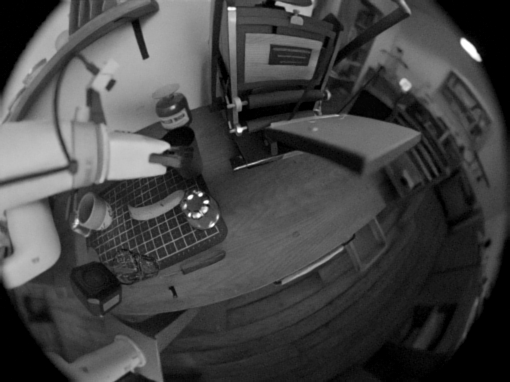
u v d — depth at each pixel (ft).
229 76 0.765
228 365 1.863
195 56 1.037
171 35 0.737
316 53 0.736
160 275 0.816
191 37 0.838
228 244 0.949
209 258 0.901
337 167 1.255
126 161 0.412
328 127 0.566
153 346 0.622
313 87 1.106
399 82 4.650
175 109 1.159
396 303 2.276
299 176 1.194
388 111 3.136
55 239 0.190
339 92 6.397
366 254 3.188
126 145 0.398
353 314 2.427
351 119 0.708
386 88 6.119
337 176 1.210
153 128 1.442
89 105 0.254
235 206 1.069
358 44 0.543
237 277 0.853
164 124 1.274
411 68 3.364
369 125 0.547
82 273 0.465
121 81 0.858
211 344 2.174
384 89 6.322
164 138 0.874
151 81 1.053
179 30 0.725
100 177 0.362
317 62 0.814
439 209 3.747
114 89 0.875
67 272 0.602
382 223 3.596
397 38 2.762
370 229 3.509
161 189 1.097
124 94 0.992
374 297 2.564
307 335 2.295
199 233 0.962
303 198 1.109
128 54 0.676
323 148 0.397
